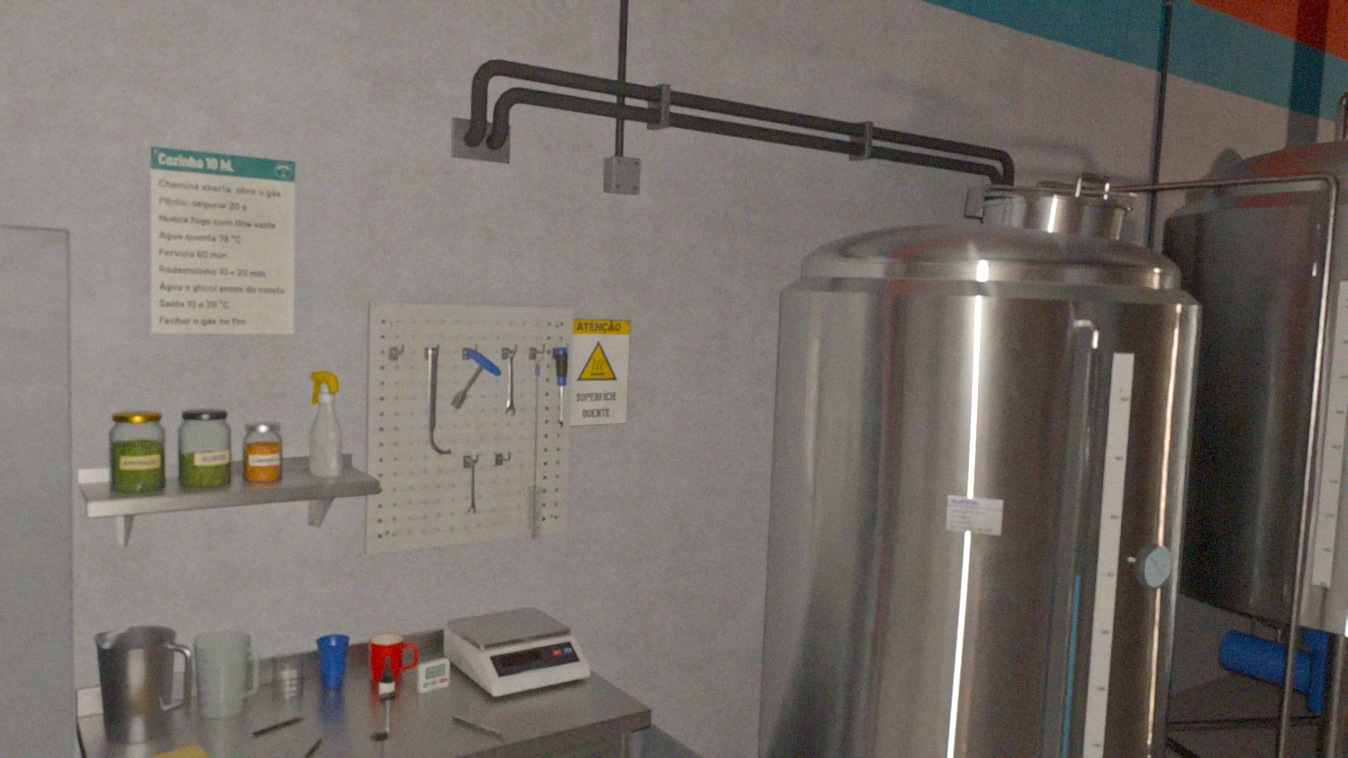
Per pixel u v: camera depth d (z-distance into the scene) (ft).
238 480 7.295
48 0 6.637
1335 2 16.852
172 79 7.093
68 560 5.782
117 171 6.952
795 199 10.480
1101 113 13.390
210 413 6.981
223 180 7.329
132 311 7.083
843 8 10.618
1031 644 7.588
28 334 5.572
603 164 9.137
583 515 9.356
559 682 7.877
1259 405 9.713
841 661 8.188
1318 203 9.283
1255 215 9.739
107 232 6.951
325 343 7.866
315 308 7.798
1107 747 7.802
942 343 7.570
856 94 10.836
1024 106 12.465
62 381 5.684
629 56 9.190
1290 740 14.328
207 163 7.258
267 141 7.488
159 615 7.362
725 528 10.346
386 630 8.364
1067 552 7.544
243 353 7.528
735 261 10.104
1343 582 9.238
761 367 10.424
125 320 7.063
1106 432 7.517
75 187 6.819
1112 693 7.769
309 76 7.616
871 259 8.086
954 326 7.527
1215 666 16.576
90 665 7.135
